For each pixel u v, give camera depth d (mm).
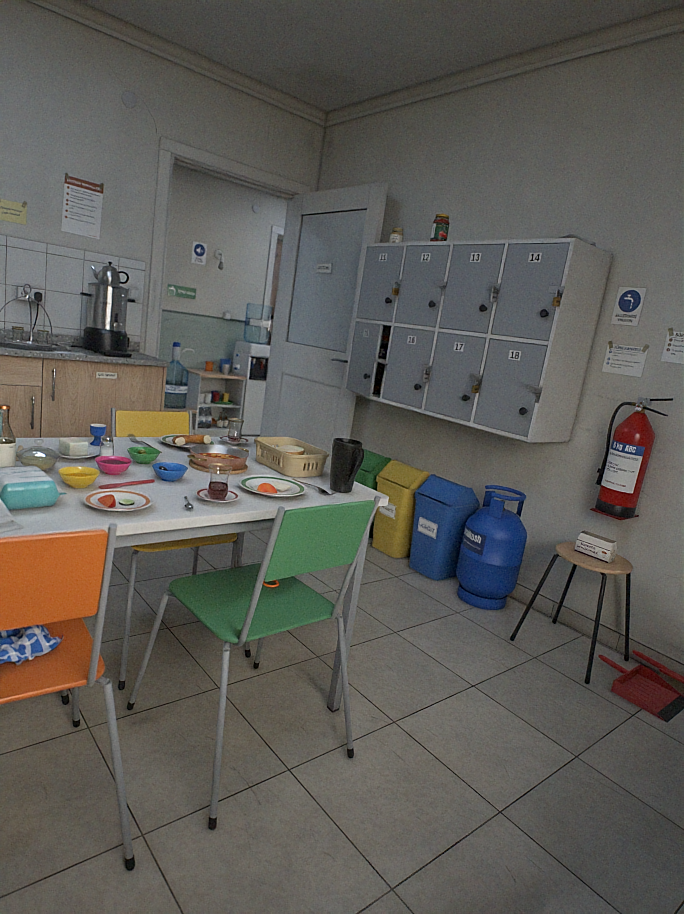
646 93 2403
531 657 2408
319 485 1739
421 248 2952
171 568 2736
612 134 2520
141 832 1343
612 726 2015
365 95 3649
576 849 1474
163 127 3388
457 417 2808
